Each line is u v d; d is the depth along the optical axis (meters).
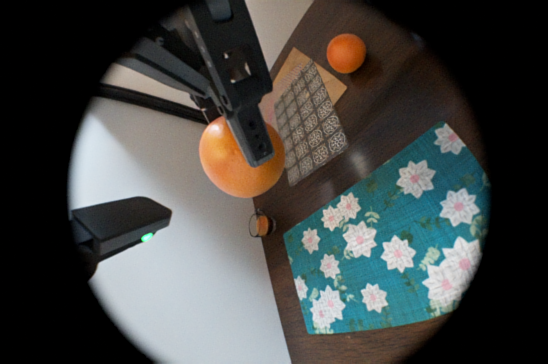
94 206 0.063
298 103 0.509
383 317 0.260
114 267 0.329
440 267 0.213
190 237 0.462
